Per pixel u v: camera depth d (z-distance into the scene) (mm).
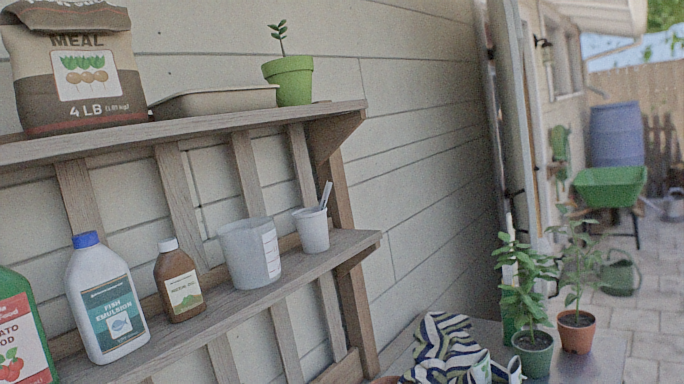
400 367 1067
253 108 621
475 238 1793
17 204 517
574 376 885
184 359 709
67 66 439
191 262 593
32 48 414
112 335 486
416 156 1391
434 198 1489
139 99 514
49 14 407
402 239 1305
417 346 1152
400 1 1338
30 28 391
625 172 3855
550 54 2729
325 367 1002
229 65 803
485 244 1890
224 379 724
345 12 1102
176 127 495
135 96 506
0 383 380
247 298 629
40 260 538
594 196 3482
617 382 827
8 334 394
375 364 1048
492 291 1954
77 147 405
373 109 1195
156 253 678
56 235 556
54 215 555
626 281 2661
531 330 926
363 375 1043
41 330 426
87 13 445
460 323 1226
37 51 416
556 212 3183
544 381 894
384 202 1228
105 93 473
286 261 780
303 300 949
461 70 1724
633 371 1954
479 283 1820
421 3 1457
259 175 856
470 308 1733
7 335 393
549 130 2997
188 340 520
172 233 702
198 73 748
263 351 851
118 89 486
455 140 1650
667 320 2296
